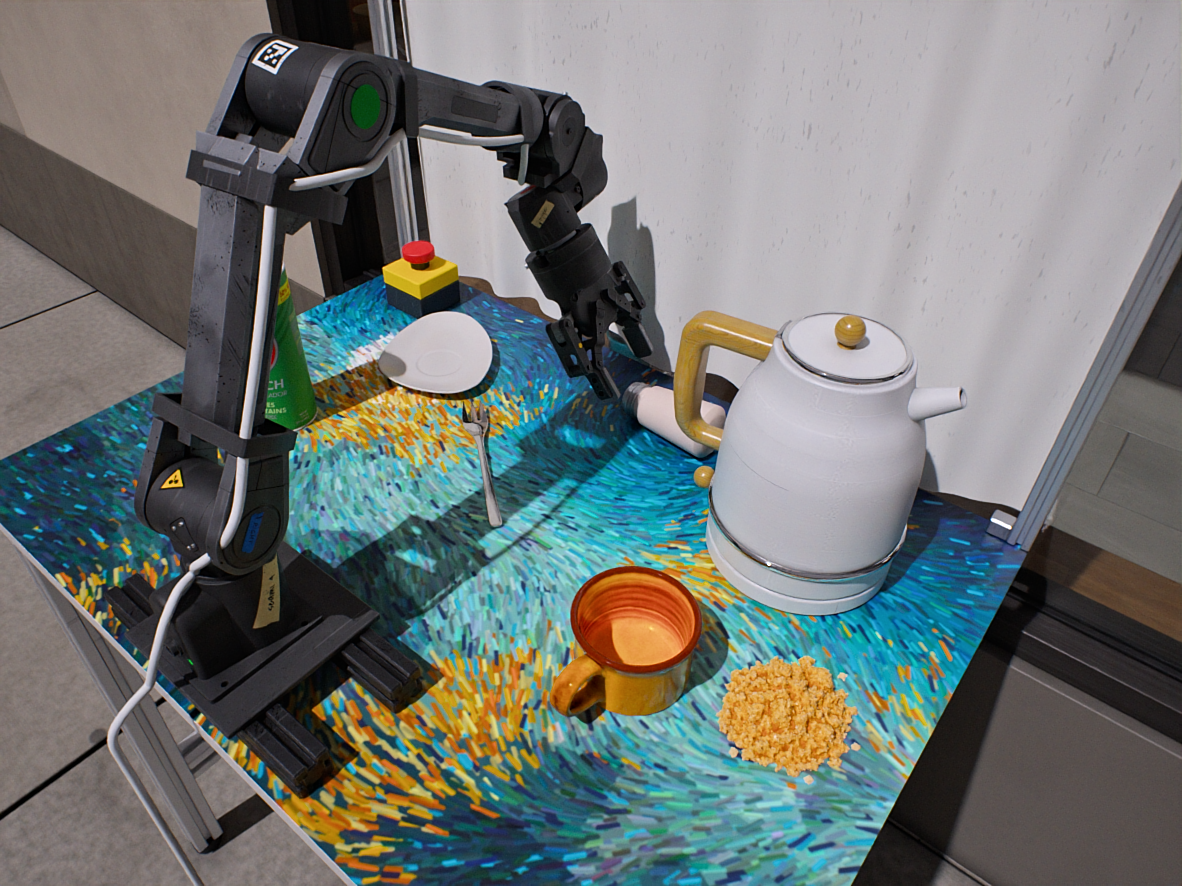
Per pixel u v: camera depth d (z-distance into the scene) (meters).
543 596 0.732
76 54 1.932
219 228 0.506
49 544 0.771
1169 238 0.591
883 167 0.726
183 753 1.209
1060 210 0.655
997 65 0.642
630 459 0.873
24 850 1.310
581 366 0.823
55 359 2.334
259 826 1.344
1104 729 1.017
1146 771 1.008
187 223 1.987
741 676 0.661
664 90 0.816
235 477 0.535
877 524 0.656
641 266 0.945
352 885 0.556
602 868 0.556
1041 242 0.672
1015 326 0.720
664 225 0.896
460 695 0.655
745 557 0.708
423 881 0.549
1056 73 0.608
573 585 0.742
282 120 0.526
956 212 0.715
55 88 2.102
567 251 0.805
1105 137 0.617
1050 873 1.193
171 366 2.315
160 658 0.635
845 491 0.630
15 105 2.333
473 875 0.552
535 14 0.882
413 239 1.161
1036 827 1.168
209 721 0.635
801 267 0.827
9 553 1.782
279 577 0.626
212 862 1.300
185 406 0.547
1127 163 0.619
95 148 2.122
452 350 1.010
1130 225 0.640
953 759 1.208
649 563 0.763
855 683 0.668
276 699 0.612
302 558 0.714
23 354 2.350
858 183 0.758
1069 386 0.732
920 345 0.794
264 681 0.621
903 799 1.322
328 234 1.642
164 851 1.312
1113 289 0.672
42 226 2.677
